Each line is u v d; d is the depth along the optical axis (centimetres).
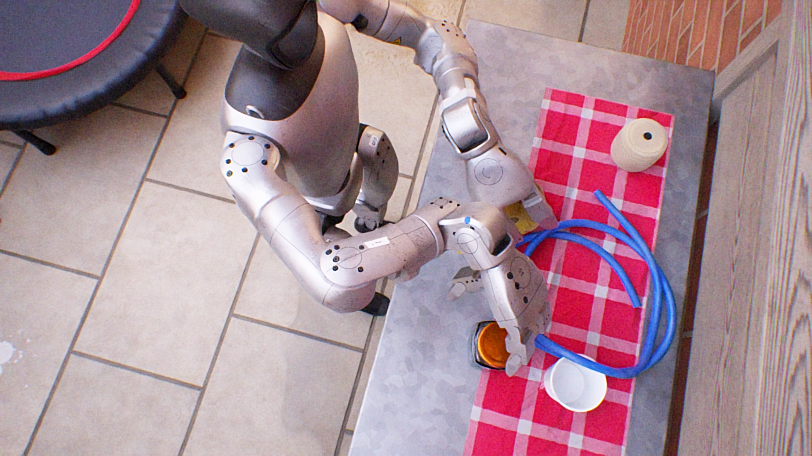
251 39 52.1
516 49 97.8
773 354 43.0
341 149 79.2
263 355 168.1
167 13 170.3
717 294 79.4
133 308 172.6
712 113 98.9
